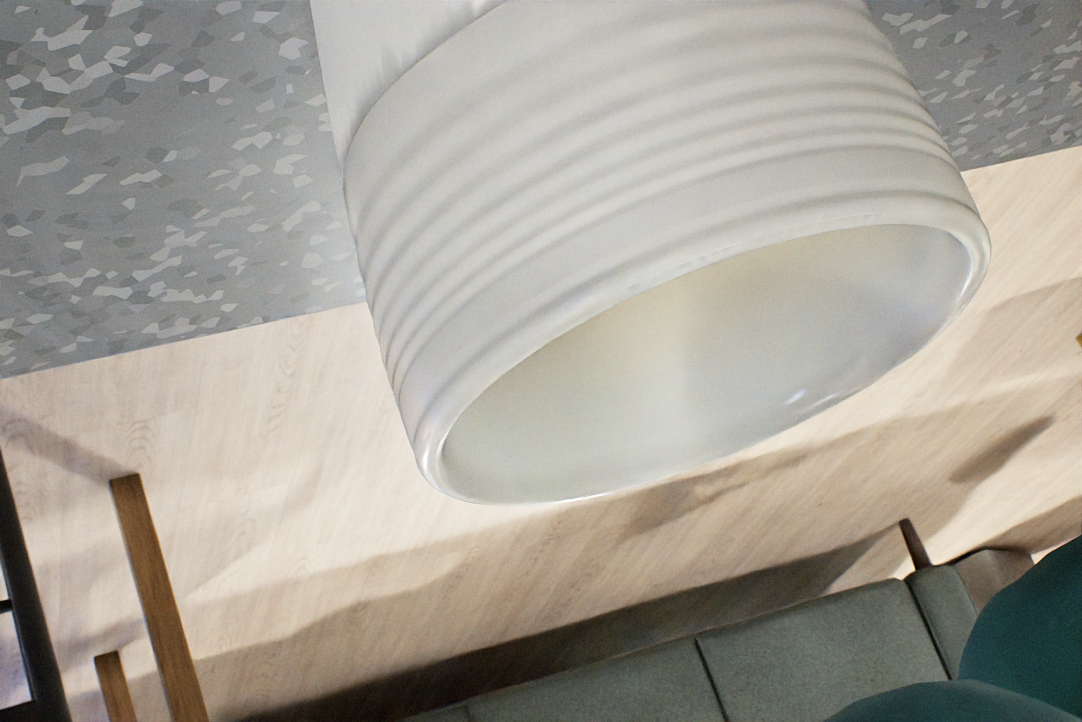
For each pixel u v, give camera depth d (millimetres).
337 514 3332
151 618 2777
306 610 3776
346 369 2780
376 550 3587
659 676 4430
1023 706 98
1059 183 3086
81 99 236
